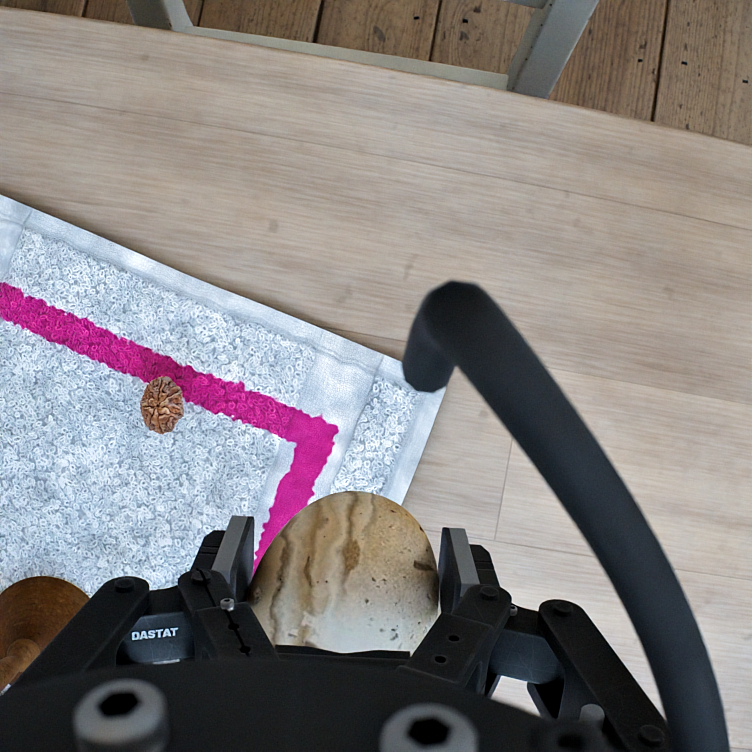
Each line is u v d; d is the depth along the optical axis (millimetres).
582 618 191
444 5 1140
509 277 375
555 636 183
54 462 360
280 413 365
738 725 376
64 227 362
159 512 361
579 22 569
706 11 1157
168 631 191
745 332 380
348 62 375
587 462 60
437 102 376
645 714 156
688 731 68
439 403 368
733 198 381
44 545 359
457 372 373
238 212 370
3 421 359
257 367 365
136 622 187
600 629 374
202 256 369
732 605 377
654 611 65
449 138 375
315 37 1137
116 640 173
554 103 379
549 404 58
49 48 368
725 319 380
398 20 1135
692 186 380
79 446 360
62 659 160
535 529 373
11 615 347
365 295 372
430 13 1138
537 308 376
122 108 369
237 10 1125
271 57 372
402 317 373
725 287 380
